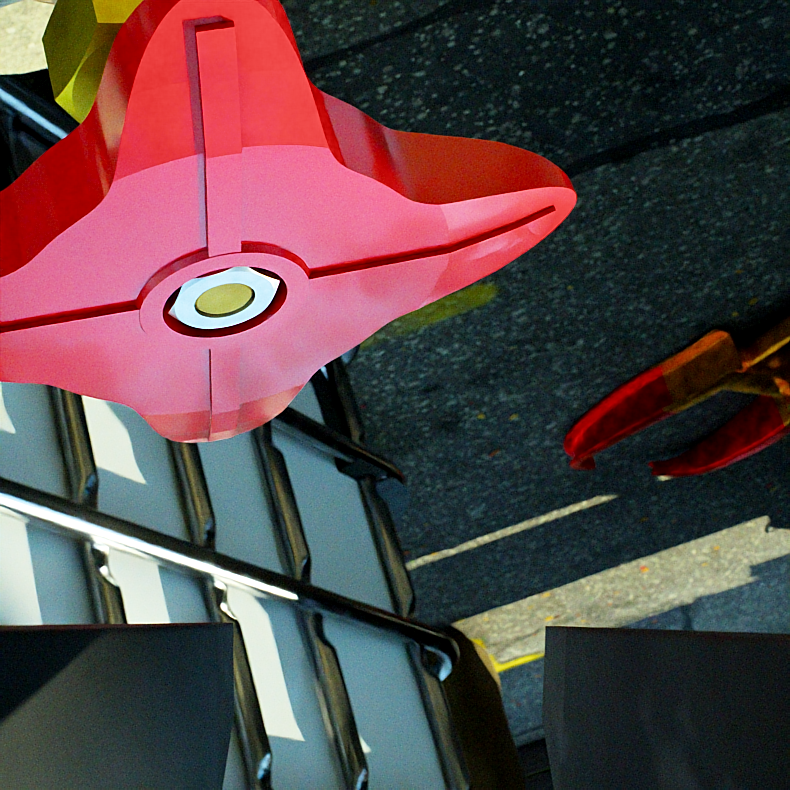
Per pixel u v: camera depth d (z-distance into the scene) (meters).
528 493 2.746
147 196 0.166
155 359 0.197
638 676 0.112
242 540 1.347
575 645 0.128
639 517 3.032
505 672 3.787
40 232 0.170
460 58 1.585
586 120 1.750
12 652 0.084
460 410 2.352
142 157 0.160
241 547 1.340
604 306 2.176
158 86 0.153
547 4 1.547
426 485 2.580
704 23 1.649
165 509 1.251
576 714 0.128
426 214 0.184
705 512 3.119
